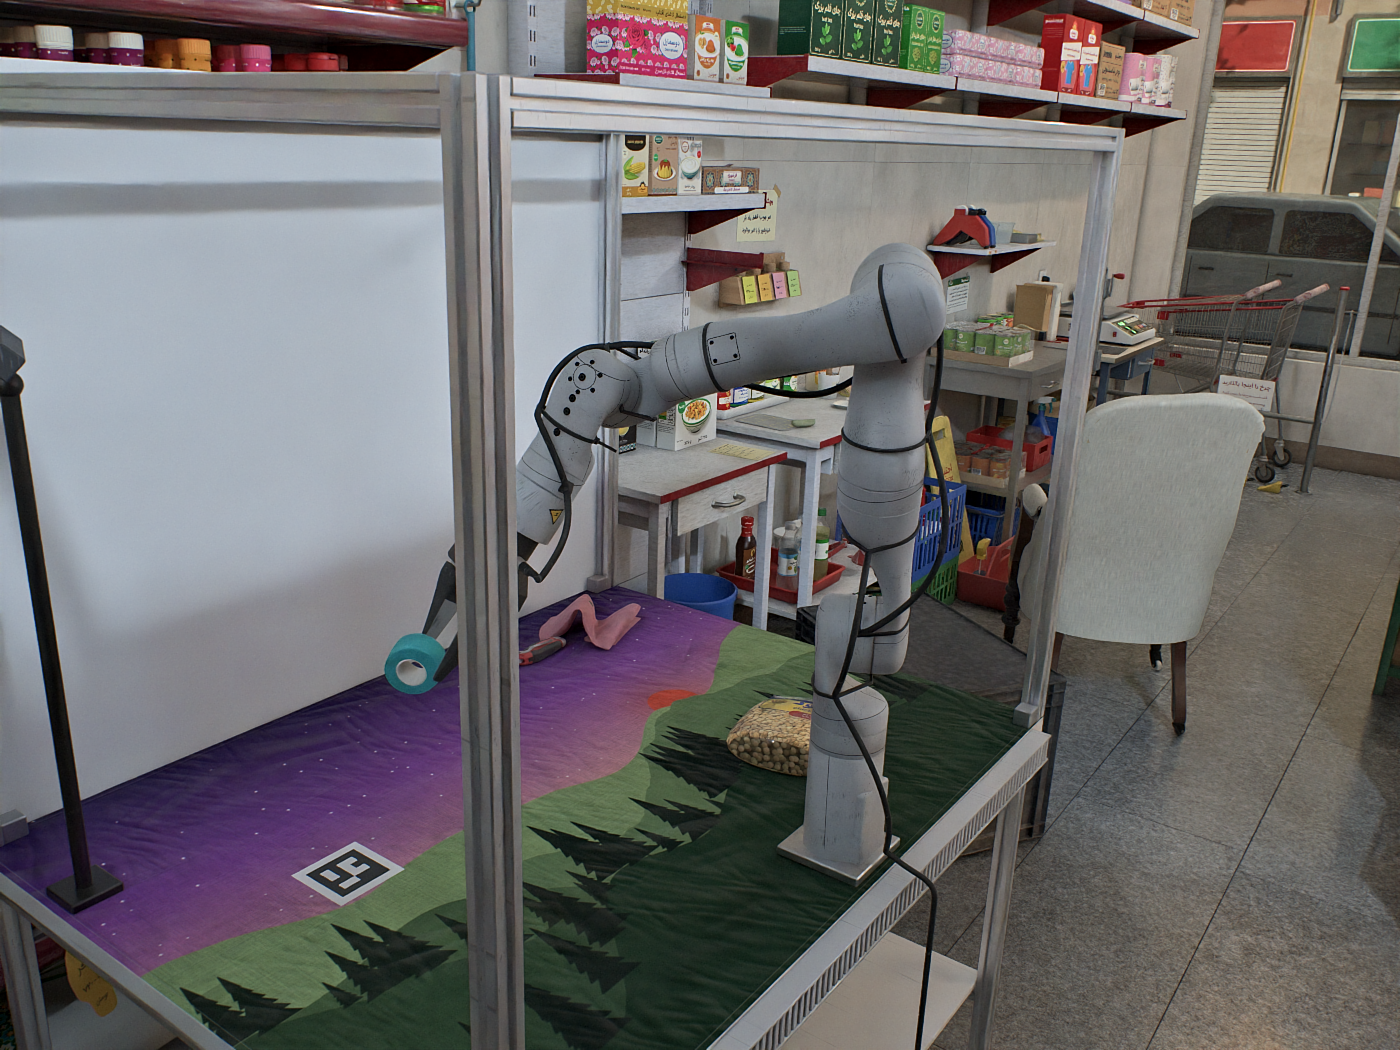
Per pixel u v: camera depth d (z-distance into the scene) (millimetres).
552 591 2242
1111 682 3726
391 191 1746
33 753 1484
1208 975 2410
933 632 2974
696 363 1183
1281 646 4048
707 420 3191
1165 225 6593
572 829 1524
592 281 2148
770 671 1998
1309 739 3406
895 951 2095
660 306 3151
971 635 2964
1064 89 4404
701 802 1597
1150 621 3302
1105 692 3656
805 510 3273
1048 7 4615
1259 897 2670
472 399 734
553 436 1217
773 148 3533
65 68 1105
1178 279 6686
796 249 3759
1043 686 1841
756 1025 1202
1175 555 3217
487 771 813
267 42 2076
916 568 3970
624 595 2305
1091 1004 2316
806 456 3235
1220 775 3190
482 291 710
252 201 1567
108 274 1433
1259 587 4596
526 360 2053
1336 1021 2293
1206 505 3110
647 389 1251
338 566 1814
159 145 1450
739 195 2920
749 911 1375
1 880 1401
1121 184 6271
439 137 1797
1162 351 6239
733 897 1399
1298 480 6150
